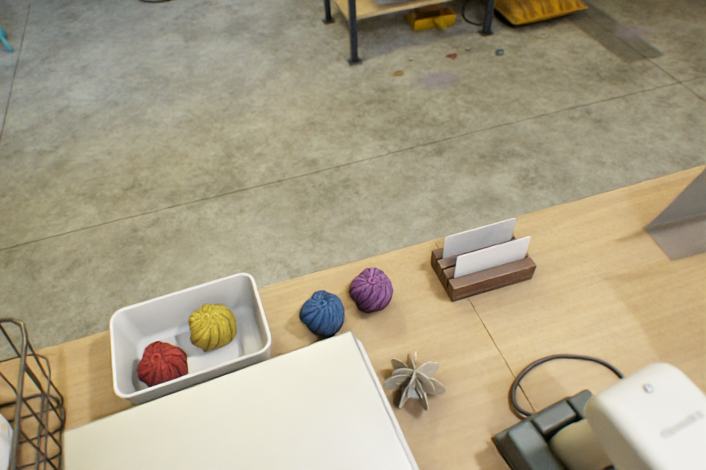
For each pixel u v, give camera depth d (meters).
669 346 0.541
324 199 2.014
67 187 2.150
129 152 2.278
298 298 0.609
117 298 1.758
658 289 0.588
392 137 2.240
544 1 2.721
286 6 3.117
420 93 2.442
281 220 1.953
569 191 1.961
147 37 2.967
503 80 2.470
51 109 2.542
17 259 1.903
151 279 1.803
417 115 2.332
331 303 0.551
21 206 2.091
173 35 2.962
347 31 2.872
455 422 0.503
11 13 3.307
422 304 0.593
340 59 2.684
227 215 1.987
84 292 1.784
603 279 0.601
